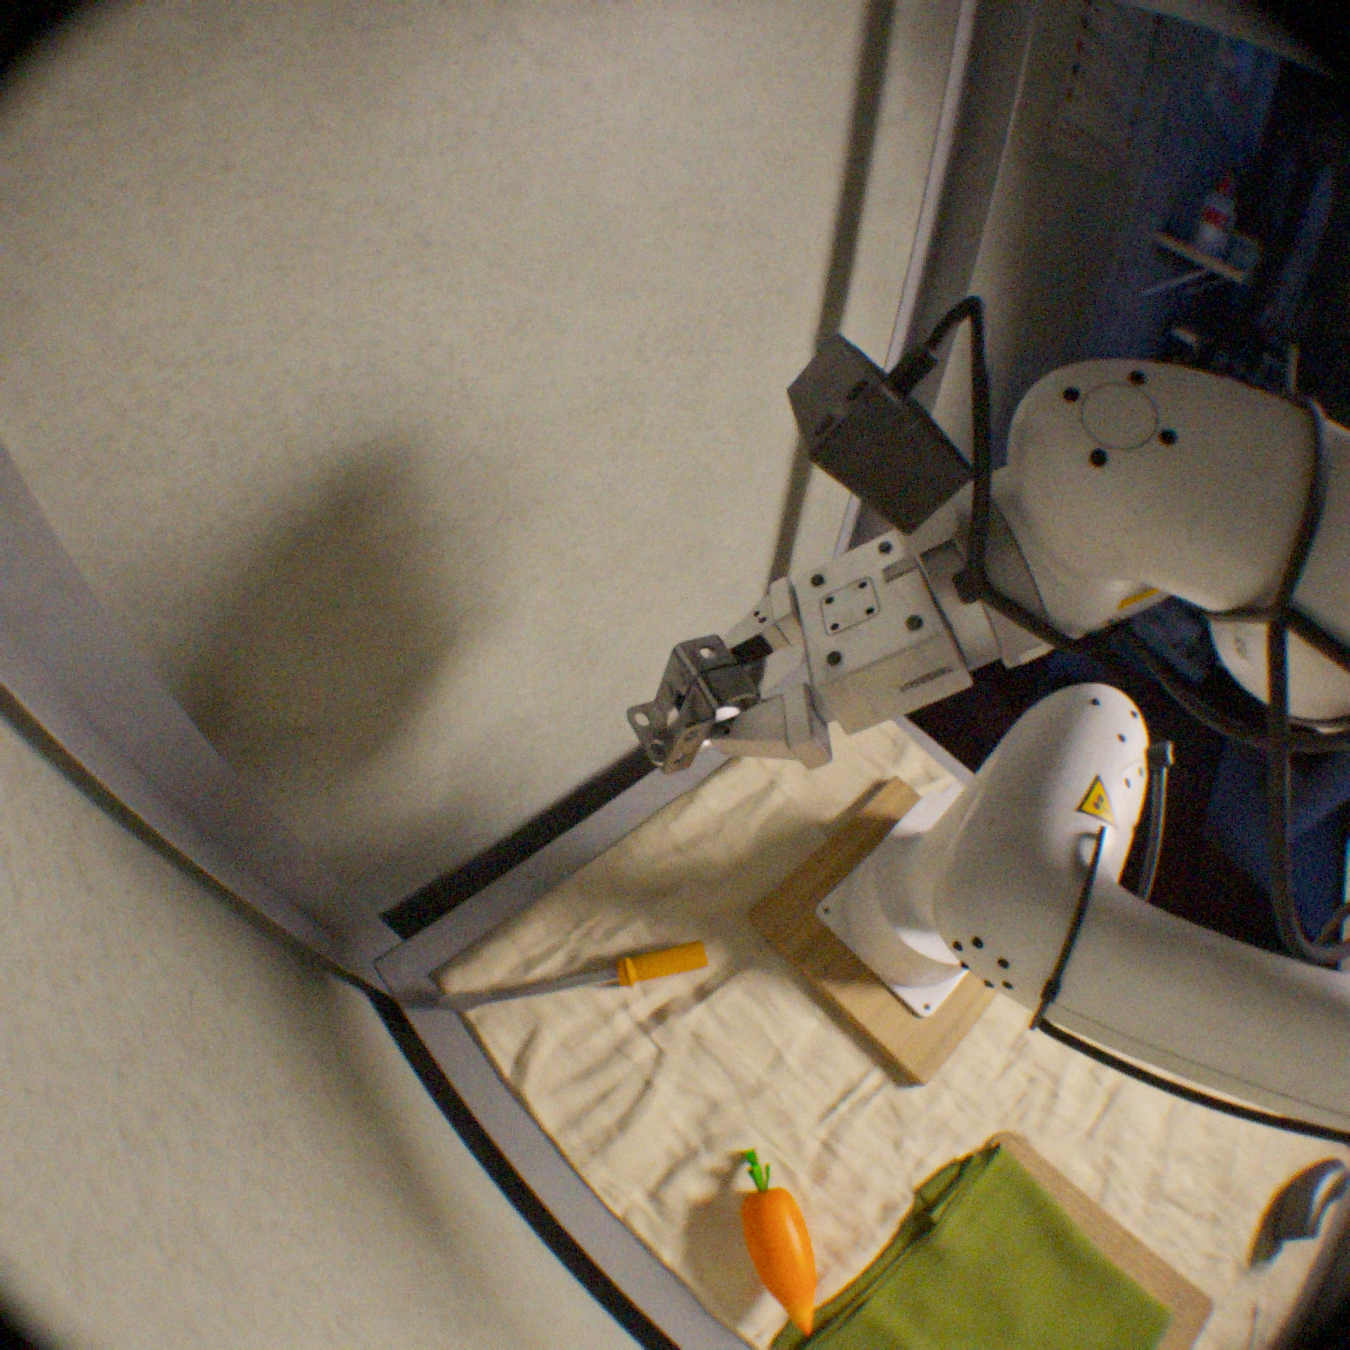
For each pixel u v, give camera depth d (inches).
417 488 11.35
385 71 5.61
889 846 17.13
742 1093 15.69
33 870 4.83
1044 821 8.68
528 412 11.96
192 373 6.94
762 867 20.30
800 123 10.50
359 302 8.12
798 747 9.37
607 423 13.59
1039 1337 9.79
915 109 11.83
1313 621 4.50
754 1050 16.52
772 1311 11.54
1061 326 28.77
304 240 6.81
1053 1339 9.64
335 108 5.62
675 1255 12.64
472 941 18.25
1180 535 5.30
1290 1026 4.82
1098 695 10.43
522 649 16.74
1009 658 8.68
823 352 7.98
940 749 23.70
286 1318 3.61
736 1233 13.07
